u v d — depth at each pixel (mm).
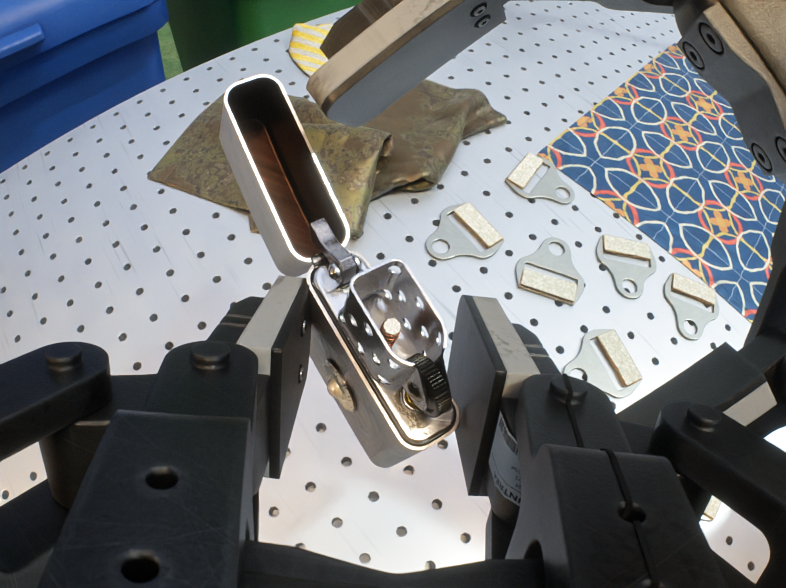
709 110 505
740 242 409
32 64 454
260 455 70
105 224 381
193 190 394
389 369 85
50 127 549
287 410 83
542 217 404
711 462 55
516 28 545
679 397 91
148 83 603
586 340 349
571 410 63
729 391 79
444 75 486
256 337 75
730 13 67
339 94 86
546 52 524
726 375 85
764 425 80
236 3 615
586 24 569
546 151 441
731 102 86
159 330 335
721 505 295
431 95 465
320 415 315
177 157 411
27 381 52
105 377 58
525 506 50
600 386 333
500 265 378
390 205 399
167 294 349
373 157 374
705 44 76
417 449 92
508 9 567
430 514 290
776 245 92
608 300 369
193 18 779
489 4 85
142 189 395
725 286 383
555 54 524
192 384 58
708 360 95
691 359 349
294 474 296
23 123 515
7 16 404
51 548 51
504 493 69
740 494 51
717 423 60
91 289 347
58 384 53
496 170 425
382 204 399
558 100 481
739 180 451
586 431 59
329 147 385
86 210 382
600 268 390
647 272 382
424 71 99
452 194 409
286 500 288
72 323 332
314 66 477
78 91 538
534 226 398
